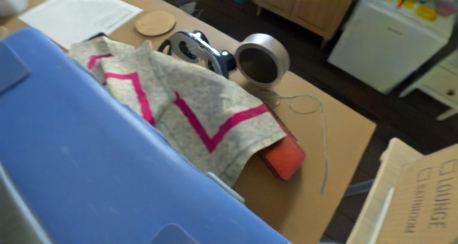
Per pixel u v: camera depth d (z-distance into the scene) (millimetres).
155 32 471
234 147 288
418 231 188
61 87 175
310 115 380
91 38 437
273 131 307
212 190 139
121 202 131
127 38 469
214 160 317
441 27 945
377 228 260
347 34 1204
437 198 191
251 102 321
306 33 1642
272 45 330
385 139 1184
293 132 361
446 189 188
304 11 1389
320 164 333
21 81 177
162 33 471
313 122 373
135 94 346
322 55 1519
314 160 337
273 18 1724
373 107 1298
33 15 509
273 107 374
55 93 172
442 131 1227
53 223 122
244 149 278
